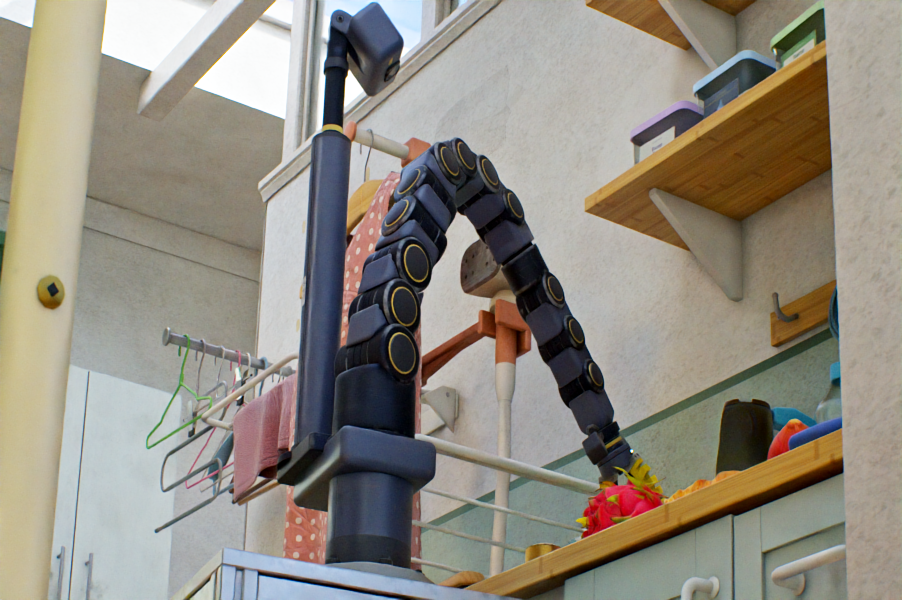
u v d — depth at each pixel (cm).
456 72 374.1
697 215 279.8
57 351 47.1
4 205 603.2
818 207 269.6
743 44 293.0
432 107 380.1
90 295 612.8
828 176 269.0
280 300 425.8
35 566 45.3
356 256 305.4
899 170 162.6
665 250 300.6
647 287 303.0
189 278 635.8
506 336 290.3
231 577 184.3
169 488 395.0
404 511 211.9
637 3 294.6
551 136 337.9
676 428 288.8
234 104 557.3
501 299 289.7
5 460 45.8
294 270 422.4
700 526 201.0
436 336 360.0
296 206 428.4
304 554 302.2
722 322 284.1
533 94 346.3
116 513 564.9
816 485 186.1
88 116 49.5
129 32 540.3
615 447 246.5
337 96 238.9
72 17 49.8
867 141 167.1
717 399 281.4
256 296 649.0
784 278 273.3
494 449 333.7
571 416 314.6
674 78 307.8
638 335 302.5
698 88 275.1
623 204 281.7
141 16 544.1
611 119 321.9
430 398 344.6
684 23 289.1
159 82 533.6
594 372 247.2
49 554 46.0
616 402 304.1
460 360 350.3
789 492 191.6
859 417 161.0
